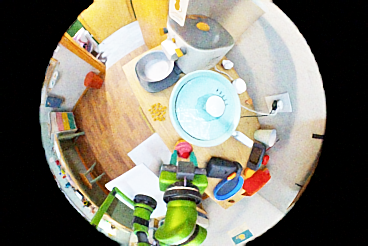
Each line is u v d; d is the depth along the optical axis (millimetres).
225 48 183
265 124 326
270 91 228
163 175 142
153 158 1028
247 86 339
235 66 334
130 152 1026
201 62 227
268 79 212
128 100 1042
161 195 409
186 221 54
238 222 331
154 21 340
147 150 1055
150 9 245
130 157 1024
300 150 103
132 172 393
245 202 599
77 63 399
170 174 147
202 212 745
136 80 298
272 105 220
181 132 199
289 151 179
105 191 894
